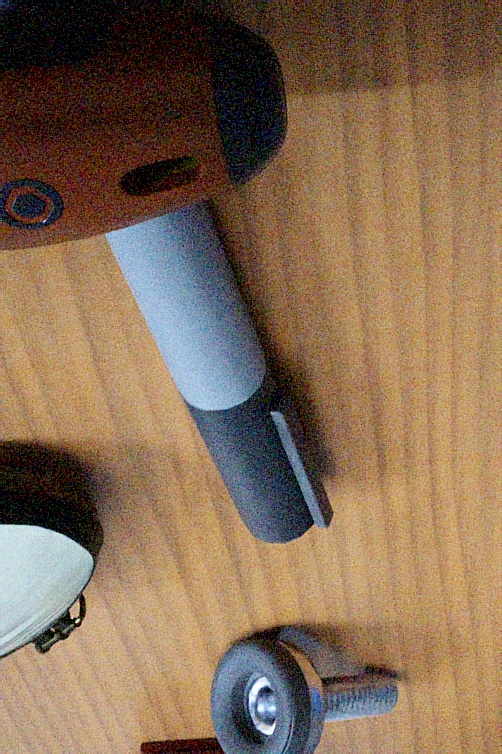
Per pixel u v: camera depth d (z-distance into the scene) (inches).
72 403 10.86
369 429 11.32
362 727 15.43
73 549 11.10
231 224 9.48
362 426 11.28
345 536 12.49
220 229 9.51
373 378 10.83
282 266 9.82
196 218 8.84
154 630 13.58
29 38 6.81
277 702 13.26
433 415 11.22
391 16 8.23
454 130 8.94
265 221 9.48
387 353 10.61
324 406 11.06
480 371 10.83
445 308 10.25
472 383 10.94
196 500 11.95
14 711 14.72
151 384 10.73
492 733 15.72
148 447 11.34
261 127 6.98
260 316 10.21
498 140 9.03
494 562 12.96
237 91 6.89
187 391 10.00
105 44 6.80
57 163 6.85
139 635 13.64
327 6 8.15
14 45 6.80
